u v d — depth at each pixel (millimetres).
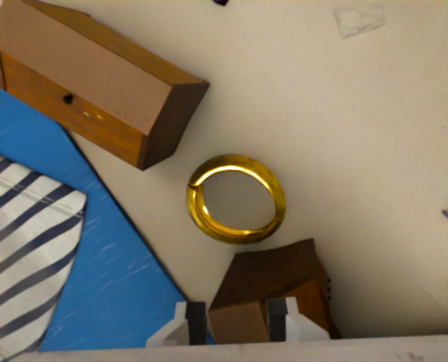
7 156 451
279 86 414
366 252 424
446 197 407
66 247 452
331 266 431
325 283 395
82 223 447
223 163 407
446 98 395
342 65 403
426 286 421
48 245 453
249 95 419
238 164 405
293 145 420
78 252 455
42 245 454
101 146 366
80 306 463
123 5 423
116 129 342
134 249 446
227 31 413
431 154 404
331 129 413
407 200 412
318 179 421
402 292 425
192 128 431
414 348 224
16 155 449
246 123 423
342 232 425
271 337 271
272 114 418
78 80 323
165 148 392
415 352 222
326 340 233
